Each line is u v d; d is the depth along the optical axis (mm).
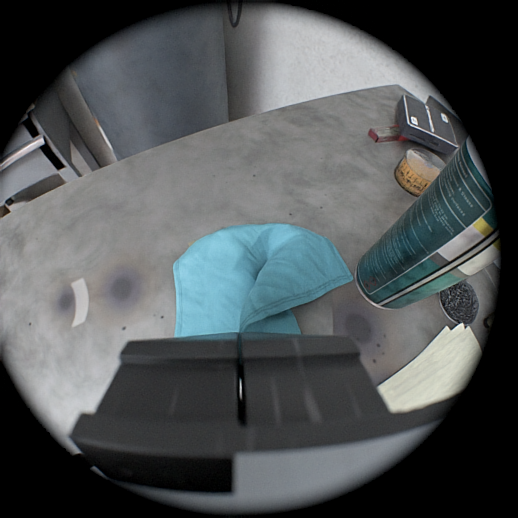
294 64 659
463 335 180
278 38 652
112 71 492
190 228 243
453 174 98
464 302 193
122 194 268
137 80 523
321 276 201
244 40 812
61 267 226
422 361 175
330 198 258
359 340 189
